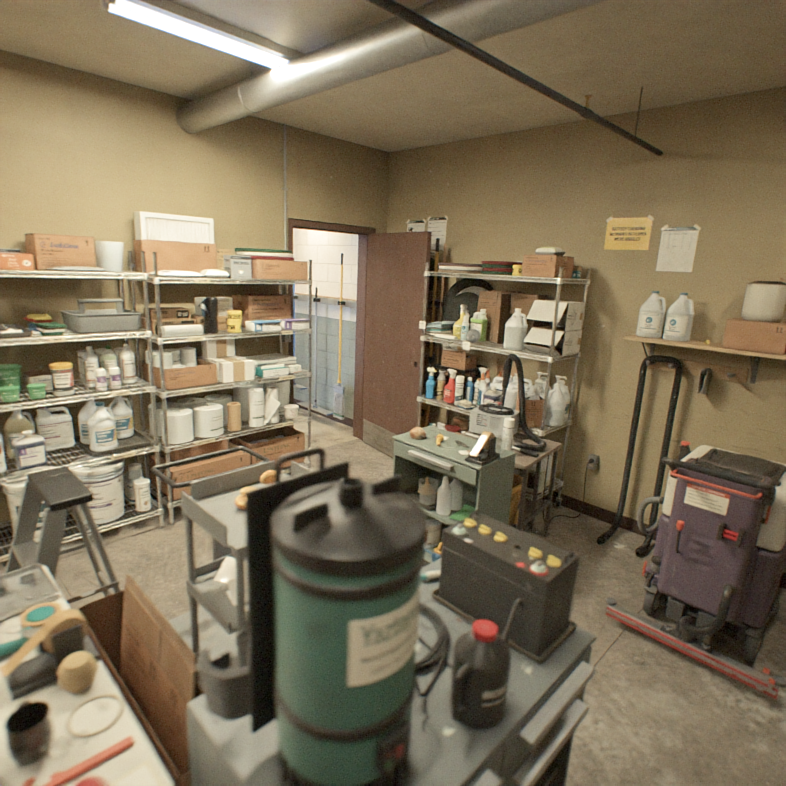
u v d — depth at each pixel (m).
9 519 3.298
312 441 5.402
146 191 3.492
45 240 2.867
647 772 1.954
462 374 4.278
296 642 0.826
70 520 3.315
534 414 3.704
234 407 3.795
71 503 1.975
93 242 3.027
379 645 0.816
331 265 5.793
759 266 3.039
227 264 3.608
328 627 0.794
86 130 3.182
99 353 3.357
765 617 2.479
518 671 1.259
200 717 1.093
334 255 5.733
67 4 2.278
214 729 1.067
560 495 4.103
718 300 3.209
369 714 0.842
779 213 2.939
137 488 3.421
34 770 1.111
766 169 2.953
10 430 3.142
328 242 5.775
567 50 2.517
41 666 1.362
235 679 0.984
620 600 2.984
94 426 3.176
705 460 2.679
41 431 3.183
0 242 2.991
